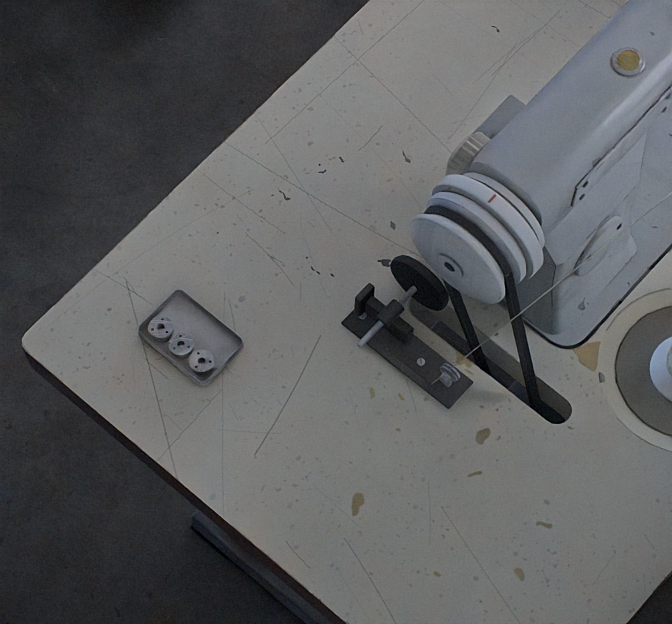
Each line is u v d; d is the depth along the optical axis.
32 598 2.390
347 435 1.670
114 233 2.582
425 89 1.801
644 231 1.747
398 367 1.690
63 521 2.428
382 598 1.615
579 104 1.555
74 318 1.710
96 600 2.389
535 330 1.713
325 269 1.730
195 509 2.435
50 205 2.597
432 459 1.662
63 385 1.694
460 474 1.657
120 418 1.674
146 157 2.626
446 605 1.613
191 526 2.415
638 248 1.740
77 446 2.466
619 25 1.586
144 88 2.667
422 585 1.619
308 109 1.792
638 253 1.738
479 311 1.715
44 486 2.445
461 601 1.614
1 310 2.538
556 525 1.640
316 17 2.712
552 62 1.813
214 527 2.372
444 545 1.633
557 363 1.697
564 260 1.601
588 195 1.601
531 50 1.818
